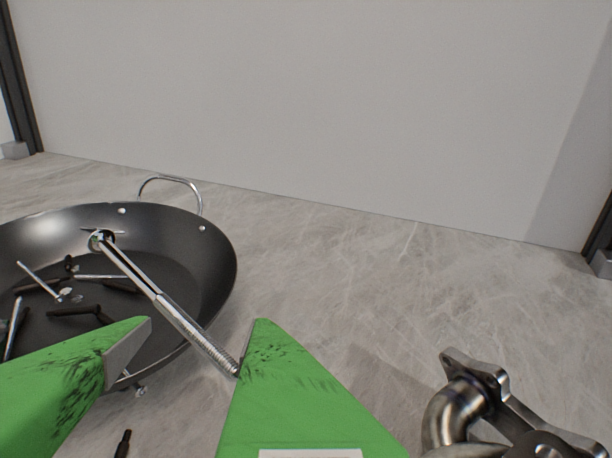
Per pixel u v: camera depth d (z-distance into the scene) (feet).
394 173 2.323
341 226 2.293
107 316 1.421
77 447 1.031
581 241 2.197
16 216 2.097
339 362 1.379
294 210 2.432
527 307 1.740
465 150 2.146
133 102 2.592
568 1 1.707
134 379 1.066
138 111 2.614
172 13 2.236
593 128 1.916
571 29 1.753
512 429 1.029
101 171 2.749
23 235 1.662
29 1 2.450
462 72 1.968
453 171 2.219
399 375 1.346
